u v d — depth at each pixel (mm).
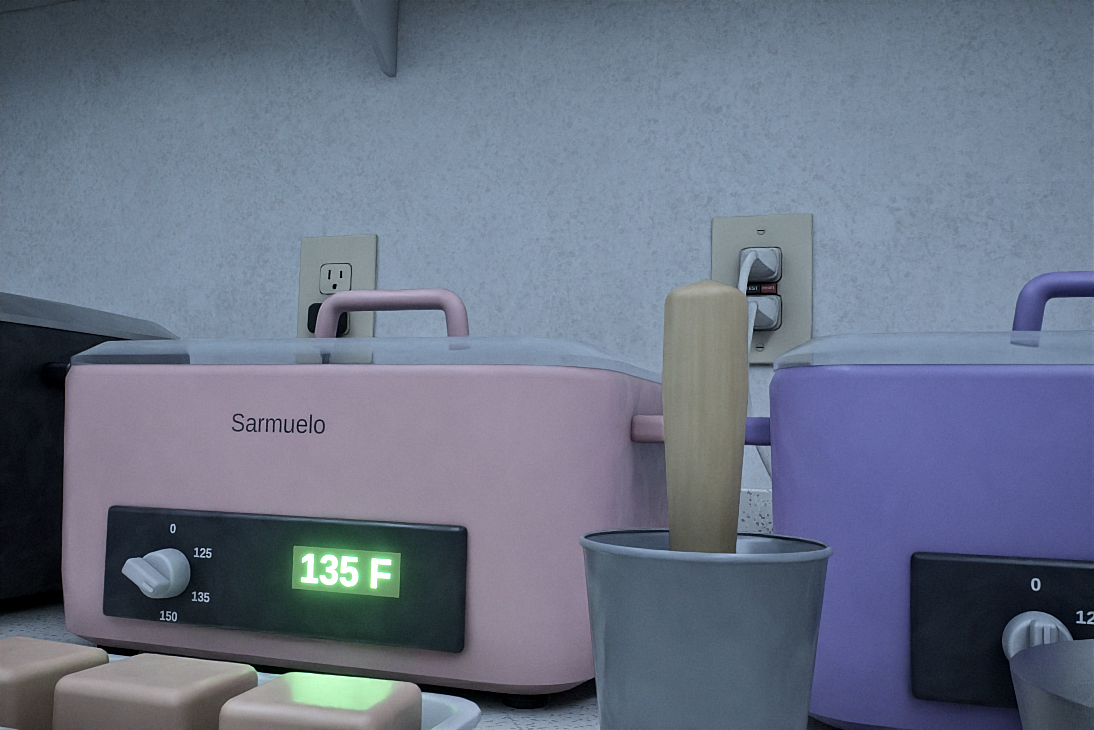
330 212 945
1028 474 406
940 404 418
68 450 576
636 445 549
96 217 1037
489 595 481
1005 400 410
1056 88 747
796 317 791
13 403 680
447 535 485
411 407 499
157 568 521
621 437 516
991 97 761
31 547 694
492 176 893
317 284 938
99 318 780
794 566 304
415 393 498
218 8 1007
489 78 902
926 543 418
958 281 759
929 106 776
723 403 328
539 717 480
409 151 922
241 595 520
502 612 479
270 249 964
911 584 417
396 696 372
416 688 389
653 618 304
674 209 836
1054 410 404
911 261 771
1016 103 755
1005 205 752
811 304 789
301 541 511
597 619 325
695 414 329
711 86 834
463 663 486
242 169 982
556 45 883
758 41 824
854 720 428
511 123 891
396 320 913
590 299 854
